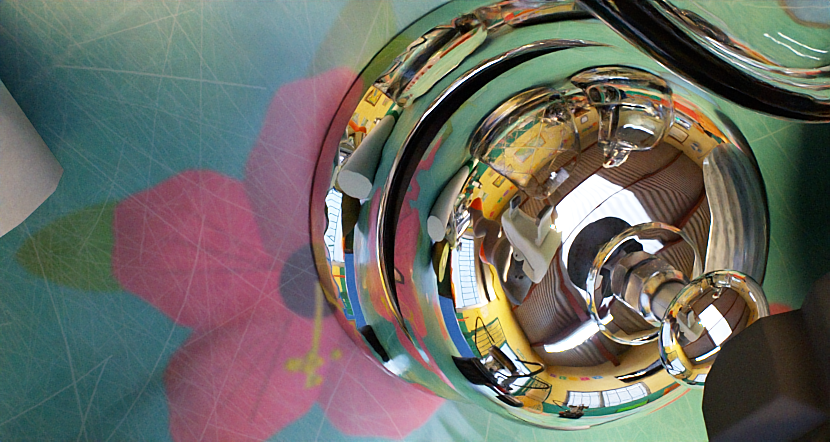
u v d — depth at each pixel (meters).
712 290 0.185
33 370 0.229
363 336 0.243
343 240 0.234
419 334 0.218
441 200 0.208
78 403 0.233
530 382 0.211
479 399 0.220
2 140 0.192
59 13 0.213
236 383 0.243
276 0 0.225
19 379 0.228
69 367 0.231
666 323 0.186
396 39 0.233
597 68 0.211
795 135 0.271
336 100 0.234
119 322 0.232
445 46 0.230
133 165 0.225
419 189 0.212
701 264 0.211
